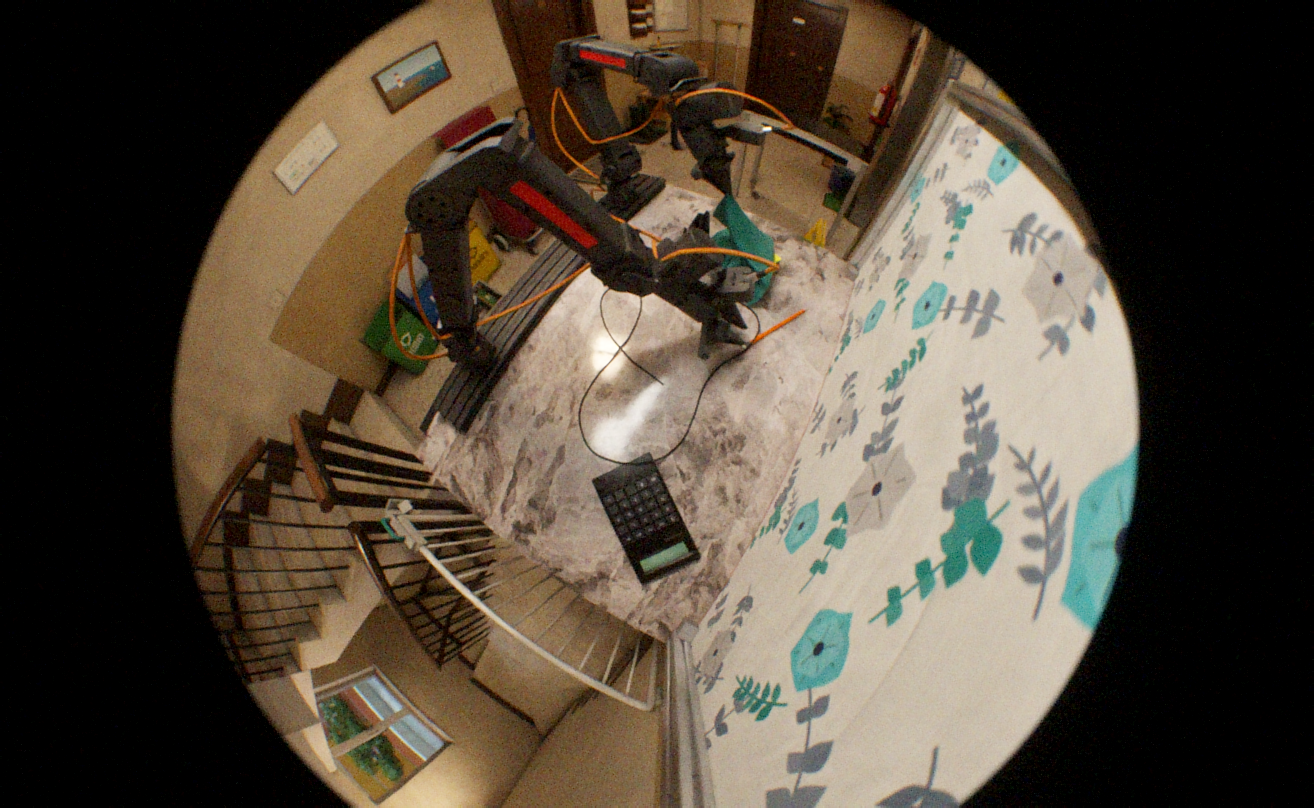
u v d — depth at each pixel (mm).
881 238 437
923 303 225
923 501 143
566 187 230
